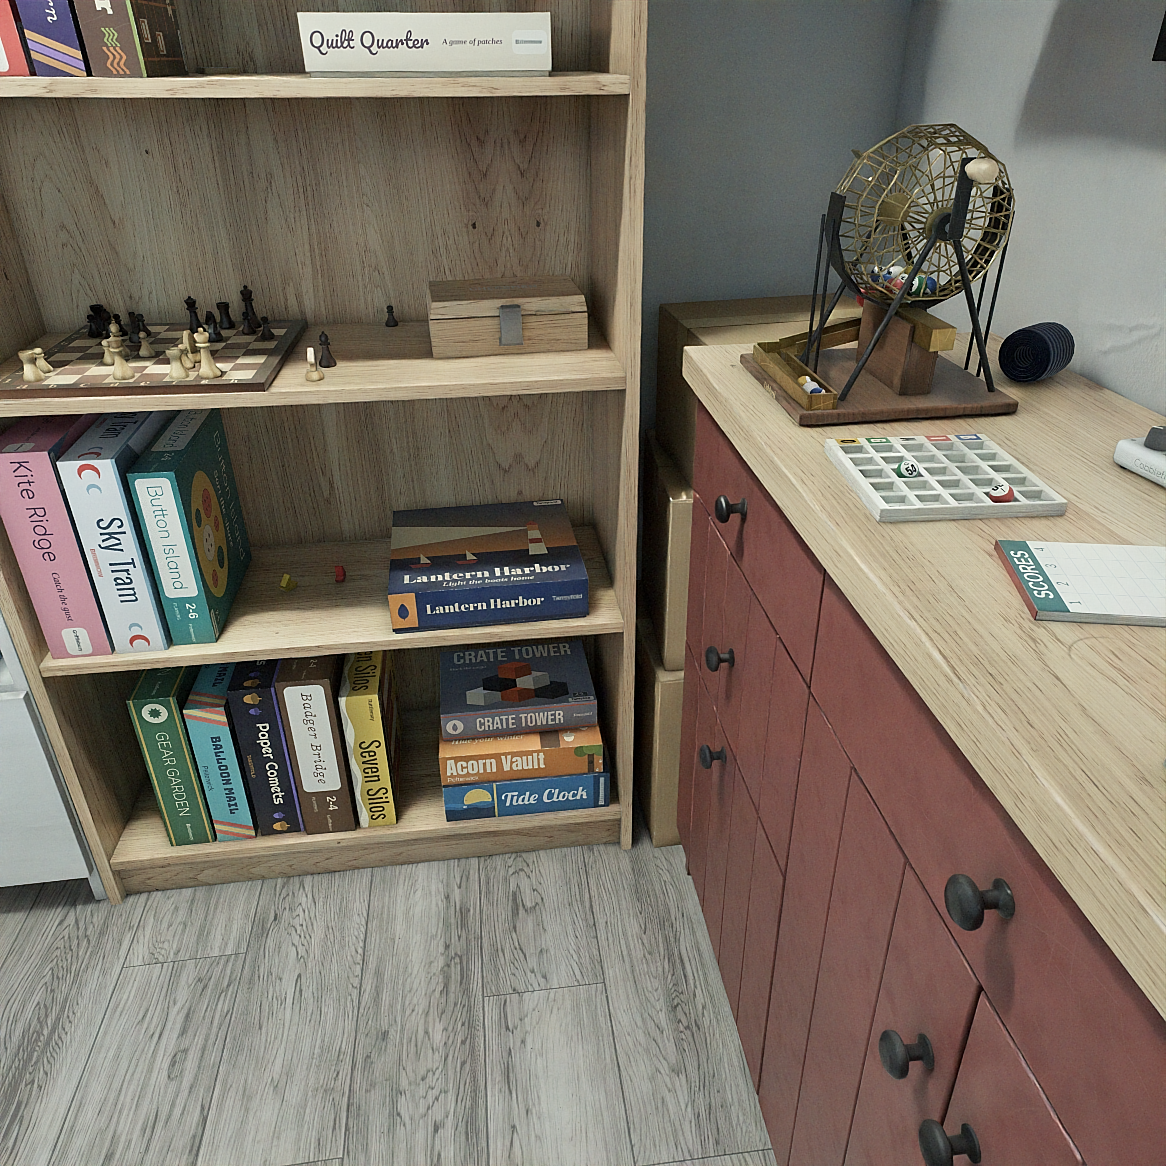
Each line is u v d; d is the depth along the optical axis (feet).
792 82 4.635
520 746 5.052
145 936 4.909
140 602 4.310
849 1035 2.659
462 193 4.615
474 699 5.126
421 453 5.244
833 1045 2.801
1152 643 1.855
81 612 4.295
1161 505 2.411
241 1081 4.212
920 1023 2.186
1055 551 2.146
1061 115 3.489
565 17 4.313
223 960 4.769
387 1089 4.166
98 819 4.866
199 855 5.019
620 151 3.770
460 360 4.240
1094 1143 1.565
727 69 4.570
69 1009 4.548
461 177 4.580
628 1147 3.936
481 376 4.024
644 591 5.585
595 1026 4.416
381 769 4.970
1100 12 3.260
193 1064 4.288
